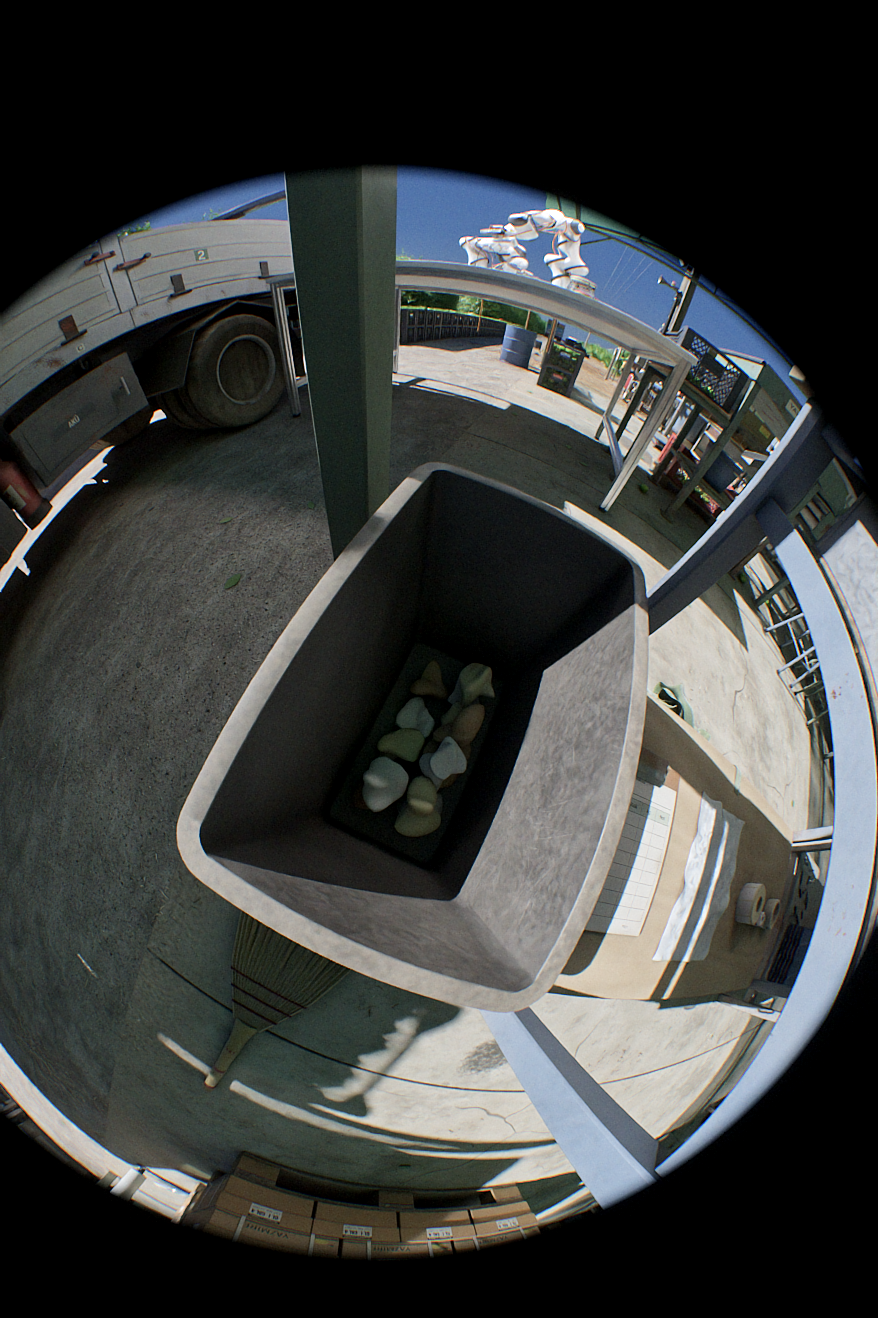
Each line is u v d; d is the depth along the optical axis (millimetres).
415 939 217
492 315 6957
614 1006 414
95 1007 386
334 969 479
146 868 552
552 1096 78
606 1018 403
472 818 489
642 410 1726
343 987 489
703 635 748
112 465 1192
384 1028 453
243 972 467
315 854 332
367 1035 446
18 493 372
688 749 428
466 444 1017
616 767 215
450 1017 458
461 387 1354
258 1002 446
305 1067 405
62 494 1198
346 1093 374
